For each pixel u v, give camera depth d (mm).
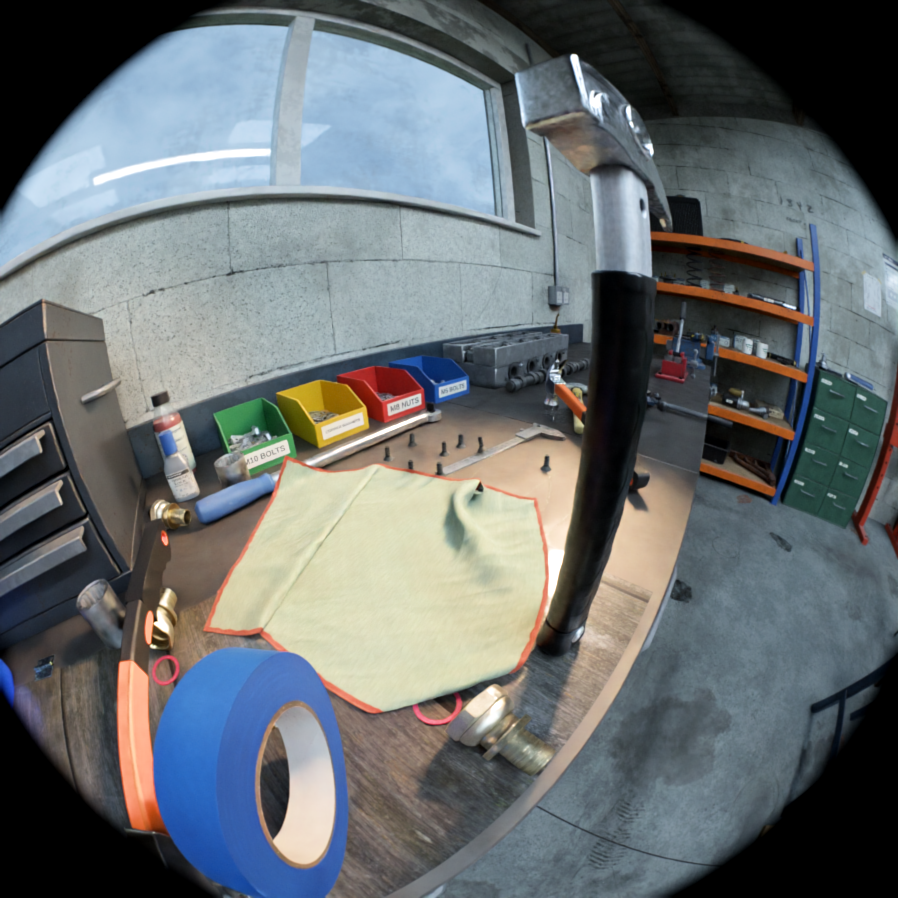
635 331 97
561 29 612
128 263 337
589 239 1526
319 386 663
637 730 646
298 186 501
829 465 1089
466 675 174
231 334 550
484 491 350
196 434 513
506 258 1070
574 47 781
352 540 310
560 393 558
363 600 241
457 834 82
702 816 249
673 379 845
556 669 176
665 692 737
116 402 344
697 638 887
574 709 147
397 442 526
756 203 1095
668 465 404
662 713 669
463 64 684
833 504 1080
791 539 1153
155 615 157
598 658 177
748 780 265
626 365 103
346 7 258
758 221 1165
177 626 194
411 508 356
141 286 377
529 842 385
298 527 330
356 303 734
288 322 632
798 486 1327
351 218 641
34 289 182
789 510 1375
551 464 433
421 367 846
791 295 1217
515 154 1026
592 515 133
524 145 976
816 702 311
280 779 104
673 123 1186
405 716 154
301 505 370
